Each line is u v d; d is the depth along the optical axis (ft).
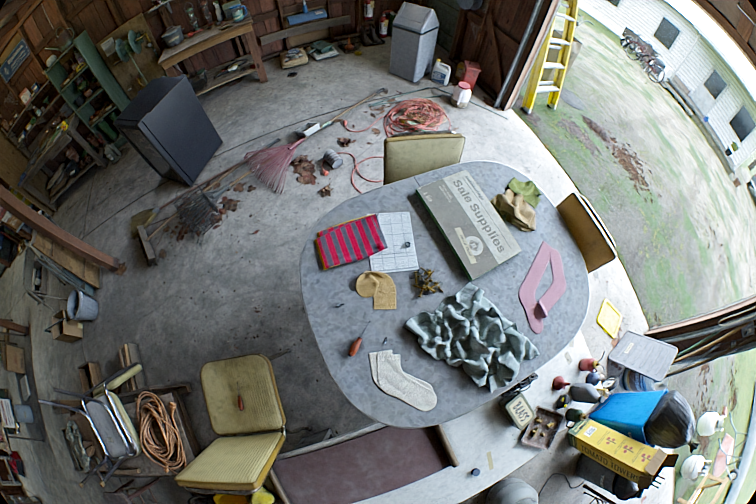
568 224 3.681
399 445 3.281
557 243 3.457
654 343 4.271
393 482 3.045
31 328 4.322
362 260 3.297
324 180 6.687
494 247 3.297
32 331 4.291
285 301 5.544
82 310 4.413
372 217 3.457
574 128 8.067
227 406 3.382
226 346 5.116
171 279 5.601
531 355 2.833
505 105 7.798
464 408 2.666
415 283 3.188
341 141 7.078
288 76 8.478
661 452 1.961
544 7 4.273
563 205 3.664
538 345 2.927
